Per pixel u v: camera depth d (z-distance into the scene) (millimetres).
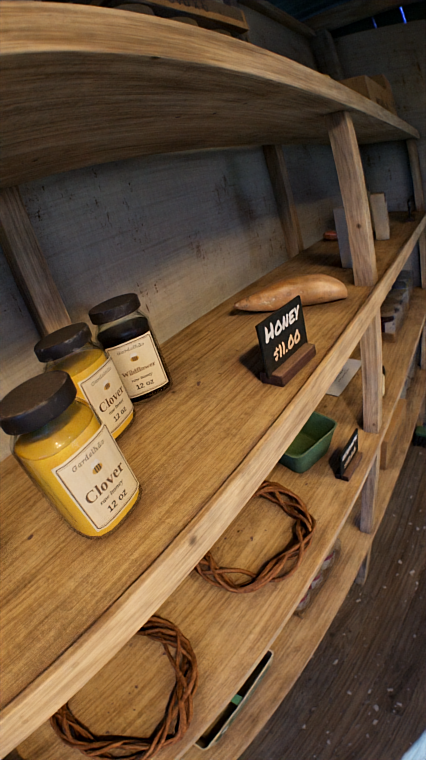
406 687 756
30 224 395
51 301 439
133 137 356
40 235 445
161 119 311
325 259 816
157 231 609
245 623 470
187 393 431
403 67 905
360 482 653
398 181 1224
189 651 427
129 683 408
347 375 984
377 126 656
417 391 1467
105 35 125
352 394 907
